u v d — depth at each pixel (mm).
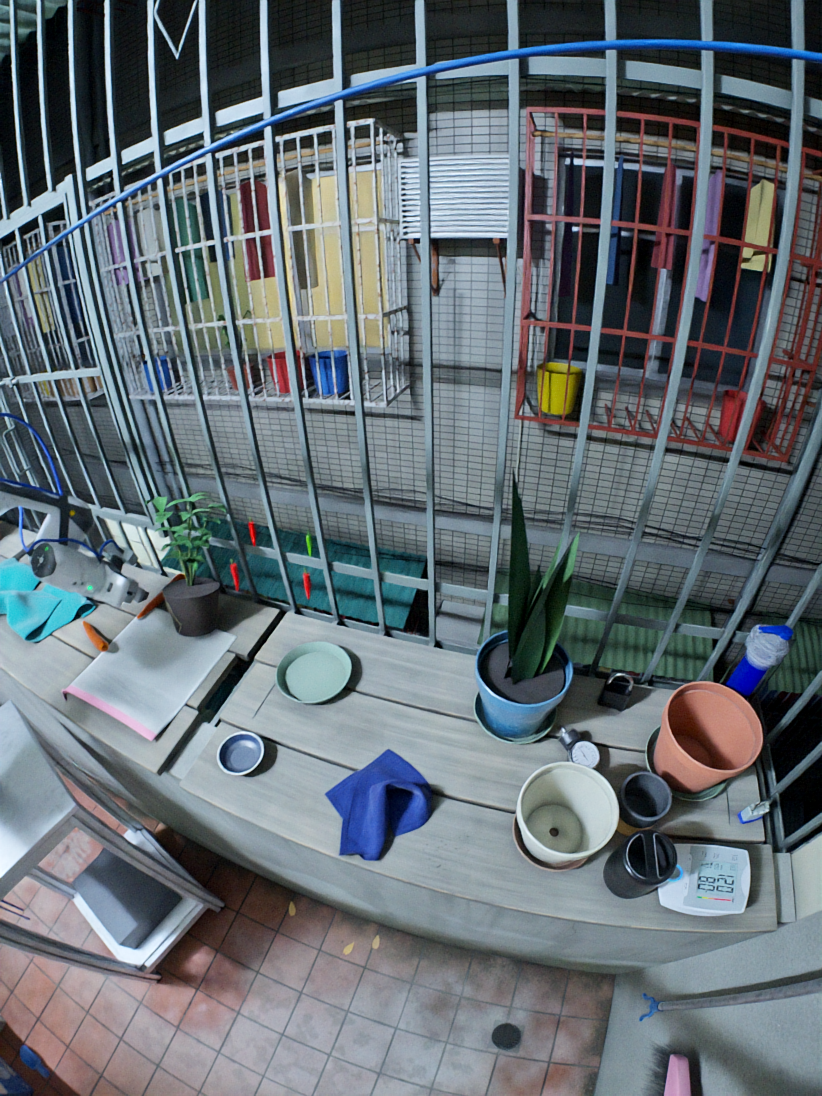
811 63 1084
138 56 1884
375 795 621
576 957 812
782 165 1517
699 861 501
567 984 952
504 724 702
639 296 2297
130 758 680
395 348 2595
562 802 618
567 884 525
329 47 1726
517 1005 913
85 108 2074
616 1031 758
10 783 648
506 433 650
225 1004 873
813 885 421
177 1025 781
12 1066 482
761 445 2397
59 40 1742
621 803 556
